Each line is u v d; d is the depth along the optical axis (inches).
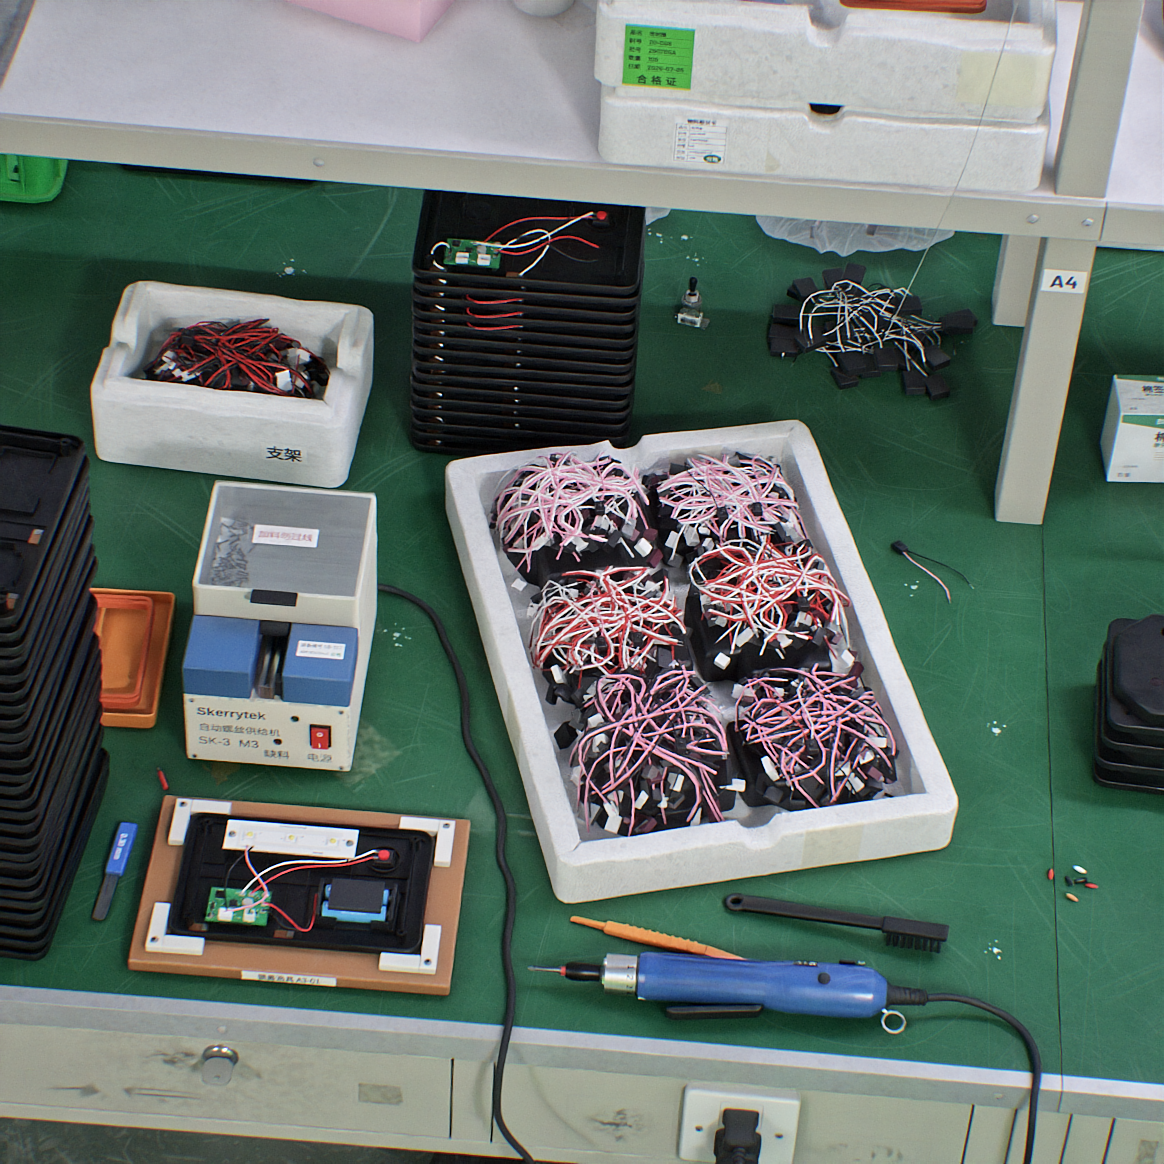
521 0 110.88
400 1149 131.97
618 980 99.55
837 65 102.63
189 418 113.58
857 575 110.60
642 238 112.68
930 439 118.20
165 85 107.59
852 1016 99.45
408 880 101.71
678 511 111.46
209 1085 101.80
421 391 115.40
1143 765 106.09
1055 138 107.60
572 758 103.84
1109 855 105.09
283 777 105.89
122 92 107.24
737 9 102.05
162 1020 99.49
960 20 102.03
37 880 98.14
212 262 123.28
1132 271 125.10
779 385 119.87
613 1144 102.42
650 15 102.04
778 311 122.03
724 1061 98.92
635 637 106.50
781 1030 99.76
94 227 124.38
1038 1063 98.95
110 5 110.42
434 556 113.08
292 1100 102.04
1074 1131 100.23
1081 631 111.89
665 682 104.19
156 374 115.54
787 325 122.18
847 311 120.71
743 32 102.05
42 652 93.83
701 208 106.40
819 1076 99.08
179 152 106.39
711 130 104.49
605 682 104.73
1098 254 125.71
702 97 104.22
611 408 115.05
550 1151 102.90
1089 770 107.55
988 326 122.59
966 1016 100.43
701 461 113.93
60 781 98.45
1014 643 111.37
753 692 105.31
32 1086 102.44
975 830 105.56
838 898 103.39
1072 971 101.81
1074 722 108.98
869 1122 100.69
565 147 106.27
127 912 101.86
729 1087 99.93
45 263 122.82
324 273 123.13
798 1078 99.22
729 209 106.35
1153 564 114.26
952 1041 99.76
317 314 116.86
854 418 118.81
